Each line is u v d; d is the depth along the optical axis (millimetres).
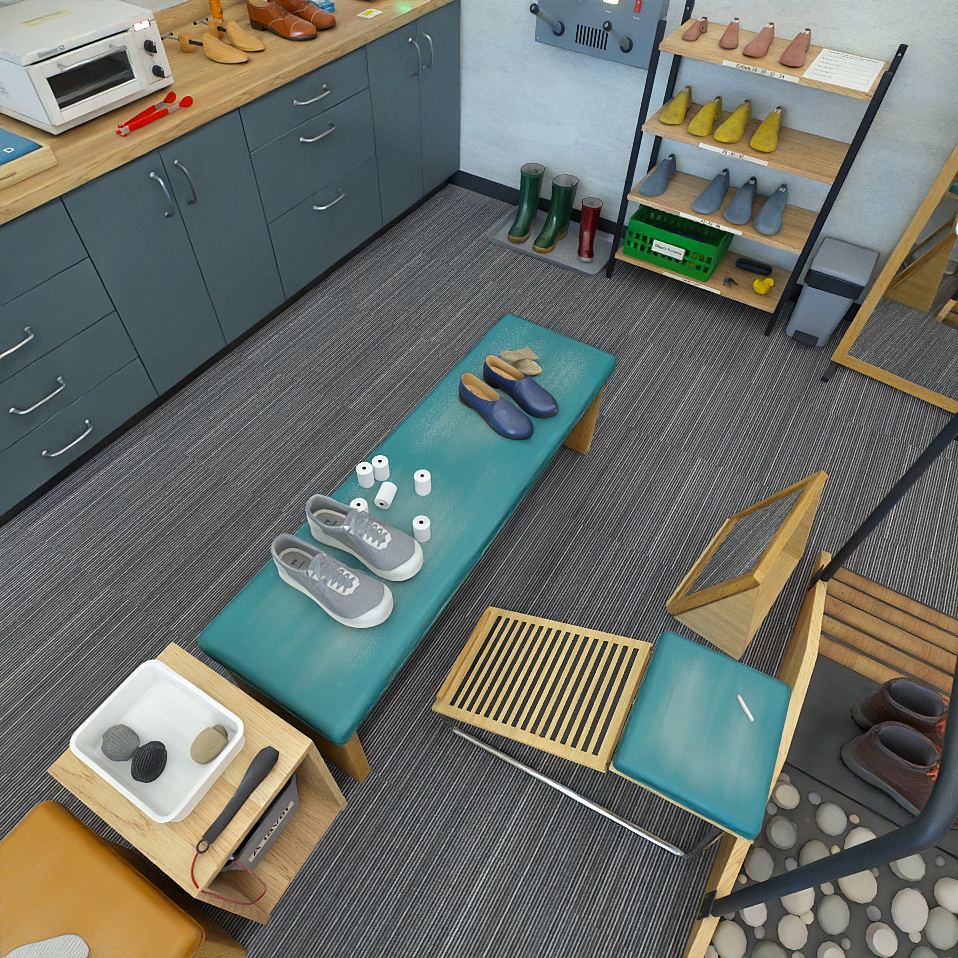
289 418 2494
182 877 1121
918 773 1435
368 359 2710
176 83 2151
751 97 2581
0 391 1892
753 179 2706
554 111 3035
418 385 2624
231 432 2442
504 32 2916
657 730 1380
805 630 1856
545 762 1752
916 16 2175
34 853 1201
